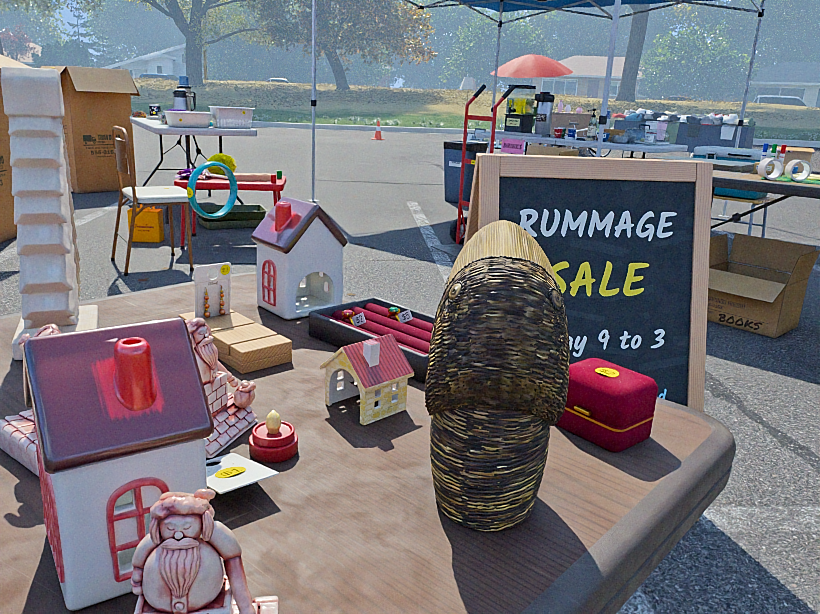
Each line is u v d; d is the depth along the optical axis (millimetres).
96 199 6265
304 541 435
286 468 519
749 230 5184
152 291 954
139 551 306
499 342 399
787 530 1735
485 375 406
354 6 33214
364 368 588
